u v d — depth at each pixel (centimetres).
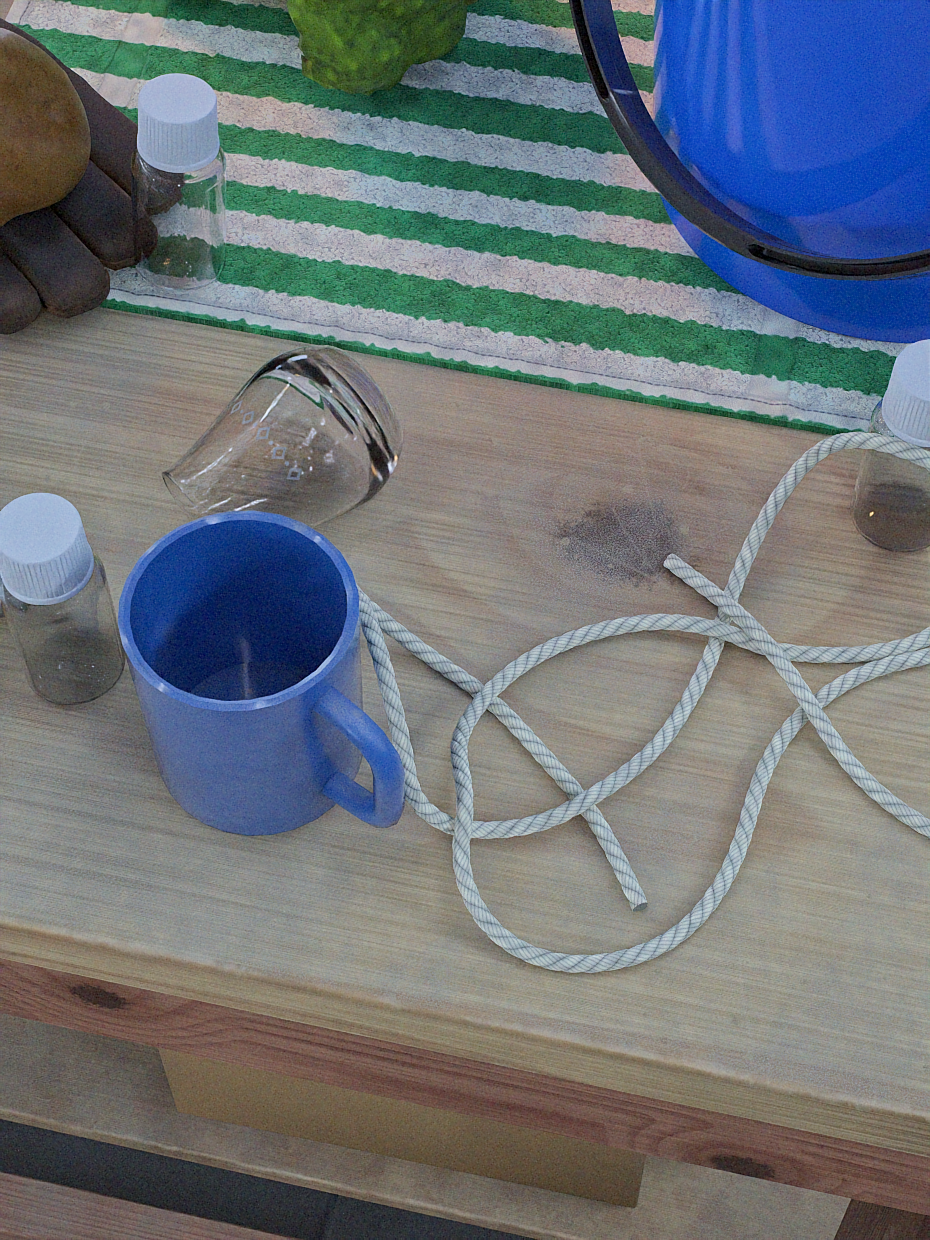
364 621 77.1
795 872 79.8
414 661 84.9
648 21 103.8
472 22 103.9
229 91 101.5
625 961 77.3
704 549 87.7
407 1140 137.0
